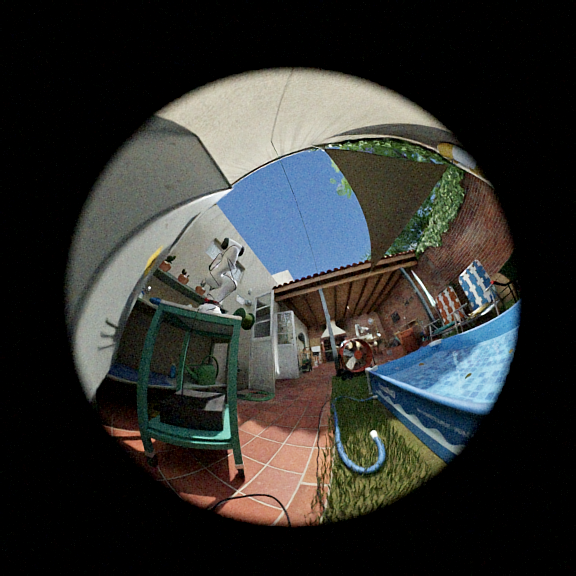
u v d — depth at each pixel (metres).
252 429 0.426
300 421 0.548
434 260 1.547
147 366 0.155
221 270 0.663
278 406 0.843
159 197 0.061
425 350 0.646
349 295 4.077
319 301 4.524
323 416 0.578
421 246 1.853
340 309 5.519
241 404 0.821
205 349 1.072
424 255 1.868
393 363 0.779
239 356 1.584
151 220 0.062
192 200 0.127
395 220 1.194
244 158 0.426
